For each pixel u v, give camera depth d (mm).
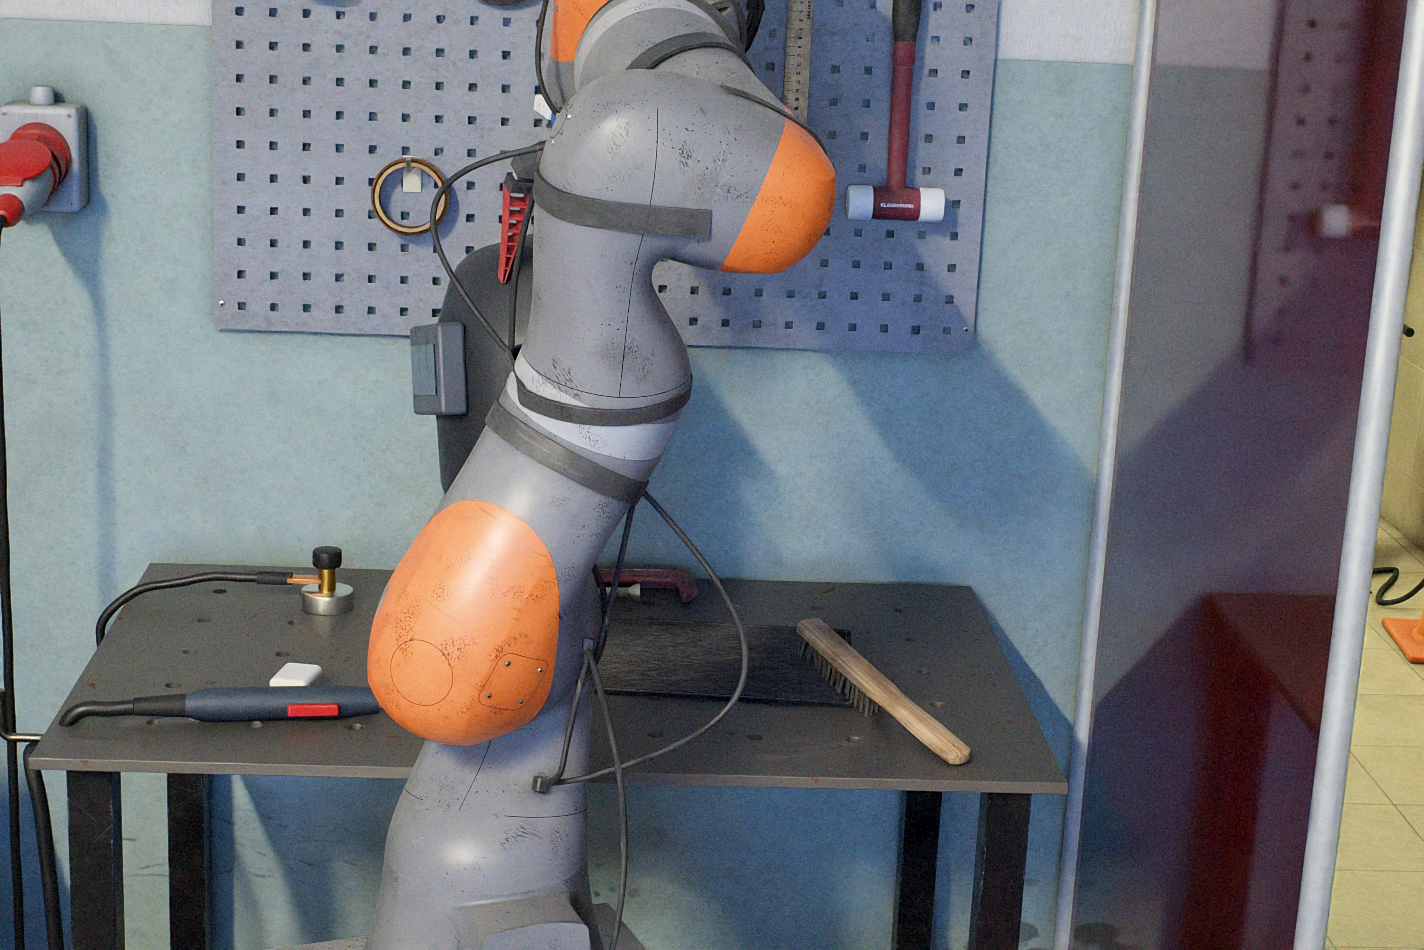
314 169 2700
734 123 1717
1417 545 6210
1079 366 2822
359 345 2773
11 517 2808
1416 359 6261
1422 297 6230
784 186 1727
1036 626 2908
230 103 2675
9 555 2544
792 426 2825
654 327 1777
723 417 2818
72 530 2816
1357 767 4663
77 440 2787
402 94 2682
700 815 2954
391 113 2687
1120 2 2713
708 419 2817
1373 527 1877
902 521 2864
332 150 2695
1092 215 2774
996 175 2756
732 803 2952
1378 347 1838
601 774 1911
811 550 2868
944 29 2693
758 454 2832
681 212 1710
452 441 2297
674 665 2531
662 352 1785
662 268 2751
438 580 1799
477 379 2264
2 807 2906
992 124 2739
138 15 2663
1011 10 2709
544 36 2673
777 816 2959
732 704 1903
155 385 2774
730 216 1719
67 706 2346
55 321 2747
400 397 2792
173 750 2248
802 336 2781
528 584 1796
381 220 2682
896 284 2769
